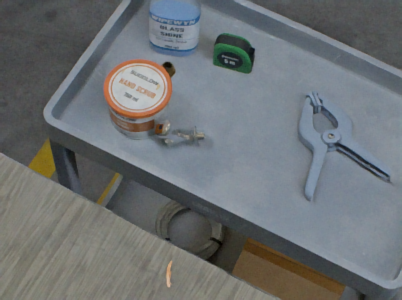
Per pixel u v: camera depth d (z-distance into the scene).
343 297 2.173
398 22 2.695
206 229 2.211
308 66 1.658
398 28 2.685
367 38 2.658
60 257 1.452
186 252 1.475
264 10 1.633
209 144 1.575
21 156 2.404
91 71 1.608
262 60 1.655
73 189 1.738
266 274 2.051
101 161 1.537
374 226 1.540
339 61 1.650
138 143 1.564
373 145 1.603
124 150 1.556
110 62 1.625
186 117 1.592
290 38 1.659
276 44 1.672
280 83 1.638
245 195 1.542
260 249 2.072
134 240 1.475
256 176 1.558
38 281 1.433
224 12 1.683
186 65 1.636
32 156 2.407
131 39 1.649
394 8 2.716
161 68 1.517
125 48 1.640
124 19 1.636
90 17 2.604
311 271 2.061
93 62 1.596
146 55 1.638
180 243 2.191
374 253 1.520
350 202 1.554
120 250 1.466
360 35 2.660
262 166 1.567
